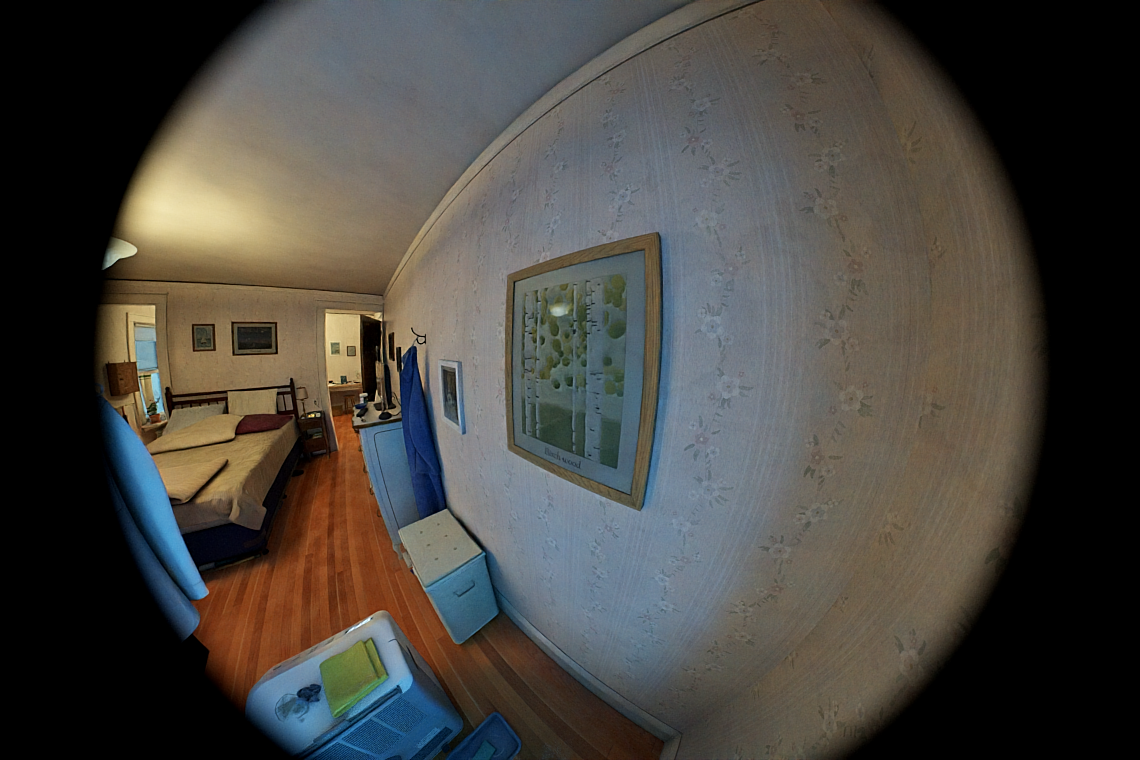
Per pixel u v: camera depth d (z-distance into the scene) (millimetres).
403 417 1000
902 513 97
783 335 219
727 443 271
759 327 239
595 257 373
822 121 124
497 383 619
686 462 310
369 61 202
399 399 1513
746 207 225
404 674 223
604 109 336
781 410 224
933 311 89
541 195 473
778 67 128
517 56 293
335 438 2183
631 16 192
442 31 195
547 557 551
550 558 542
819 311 186
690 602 287
